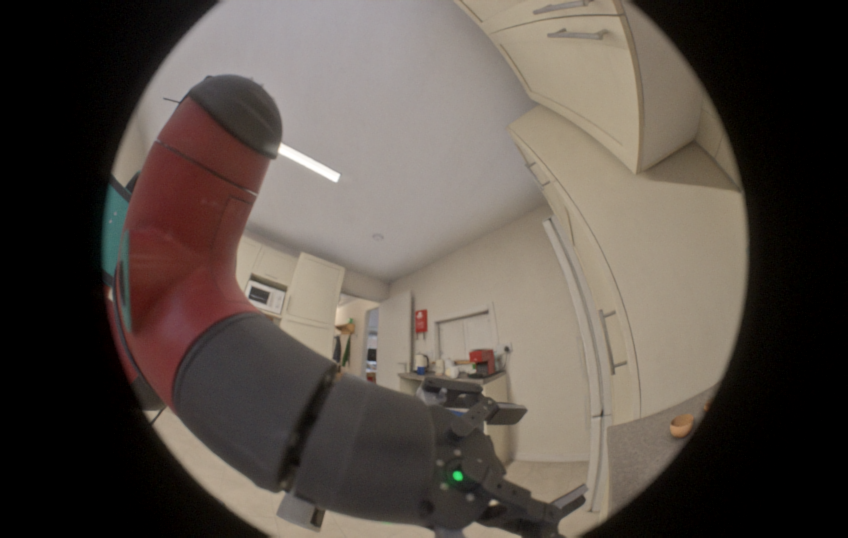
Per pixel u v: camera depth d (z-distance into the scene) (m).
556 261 1.322
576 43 0.128
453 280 2.173
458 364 1.652
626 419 0.142
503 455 0.773
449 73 0.696
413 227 1.906
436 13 0.386
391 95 0.806
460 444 0.062
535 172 0.800
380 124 0.967
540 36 0.190
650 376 0.119
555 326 1.136
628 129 0.178
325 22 0.346
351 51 0.537
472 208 1.670
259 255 1.570
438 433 0.068
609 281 0.276
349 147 1.087
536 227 1.578
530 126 0.605
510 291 1.572
